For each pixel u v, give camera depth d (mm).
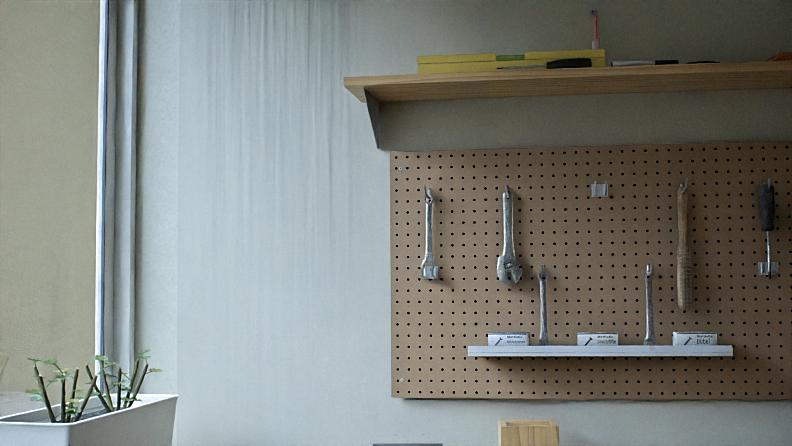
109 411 2074
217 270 2424
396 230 2337
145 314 2447
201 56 2467
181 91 2469
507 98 2340
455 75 2158
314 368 2371
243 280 2412
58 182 2501
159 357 2434
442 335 2304
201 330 2421
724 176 2227
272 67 2436
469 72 2154
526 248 2287
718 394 2199
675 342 2161
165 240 2451
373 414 2341
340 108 2402
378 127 2376
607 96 2304
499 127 2339
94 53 2509
